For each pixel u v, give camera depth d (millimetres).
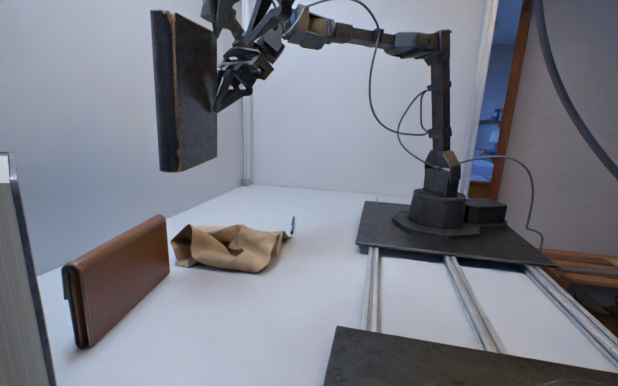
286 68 1208
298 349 384
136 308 453
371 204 977
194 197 971
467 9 1038
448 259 610
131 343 383
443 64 685
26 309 202
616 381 319
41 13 502
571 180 1275
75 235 593
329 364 327
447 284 555
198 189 989
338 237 761
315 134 1241
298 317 446
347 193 1235
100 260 378
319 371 351
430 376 317
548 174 1290
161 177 815
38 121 511
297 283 539
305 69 1193
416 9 1070
